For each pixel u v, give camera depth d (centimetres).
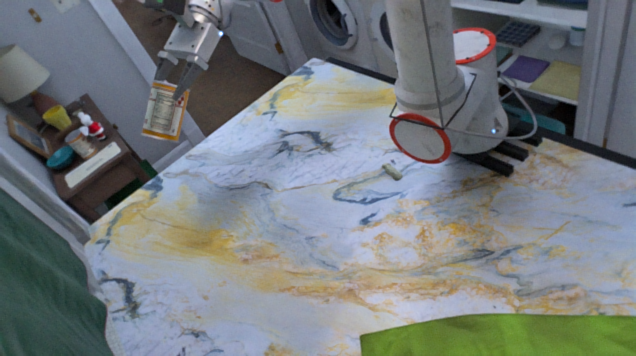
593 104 148.4
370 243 83.2
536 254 70.3
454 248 76.2
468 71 73.5
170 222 108.5
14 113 211.5
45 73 201.5
